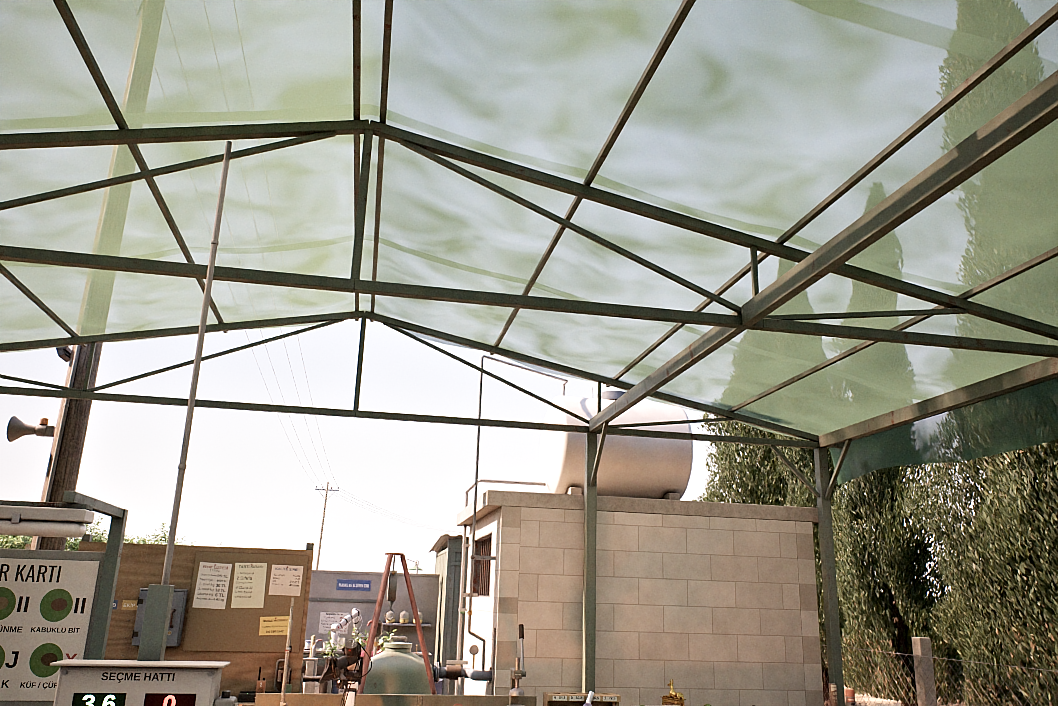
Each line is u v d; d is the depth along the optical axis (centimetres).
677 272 484.7
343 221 511.4
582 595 653.7
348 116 401.6
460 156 403.9
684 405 701.5
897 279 431.7
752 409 697.5
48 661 267.2
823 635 1205.0
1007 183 340.7
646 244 458.7
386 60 354.5
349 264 579.7
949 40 279.2
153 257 513.1
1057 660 723.4
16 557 273.6
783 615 679.6
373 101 391.6
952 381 541.6
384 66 358.6
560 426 673.7
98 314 591.4
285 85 366.4
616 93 345.0
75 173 408.9
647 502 683.4
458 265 545.9
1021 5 261.0
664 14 297.7
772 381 625.3
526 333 641.0
